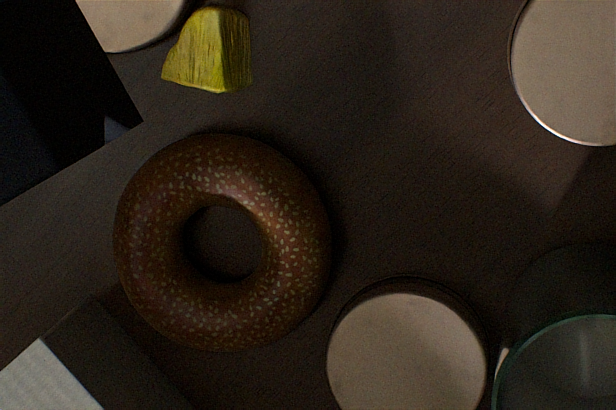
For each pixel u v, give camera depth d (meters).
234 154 0.526
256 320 0.540
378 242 0.555
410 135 0.539
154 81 0.554
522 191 0.536
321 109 0.543
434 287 0.548
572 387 0.550
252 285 0.541
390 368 0.547
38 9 0.067
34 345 0.524
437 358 0.541
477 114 0.531
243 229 0.565
